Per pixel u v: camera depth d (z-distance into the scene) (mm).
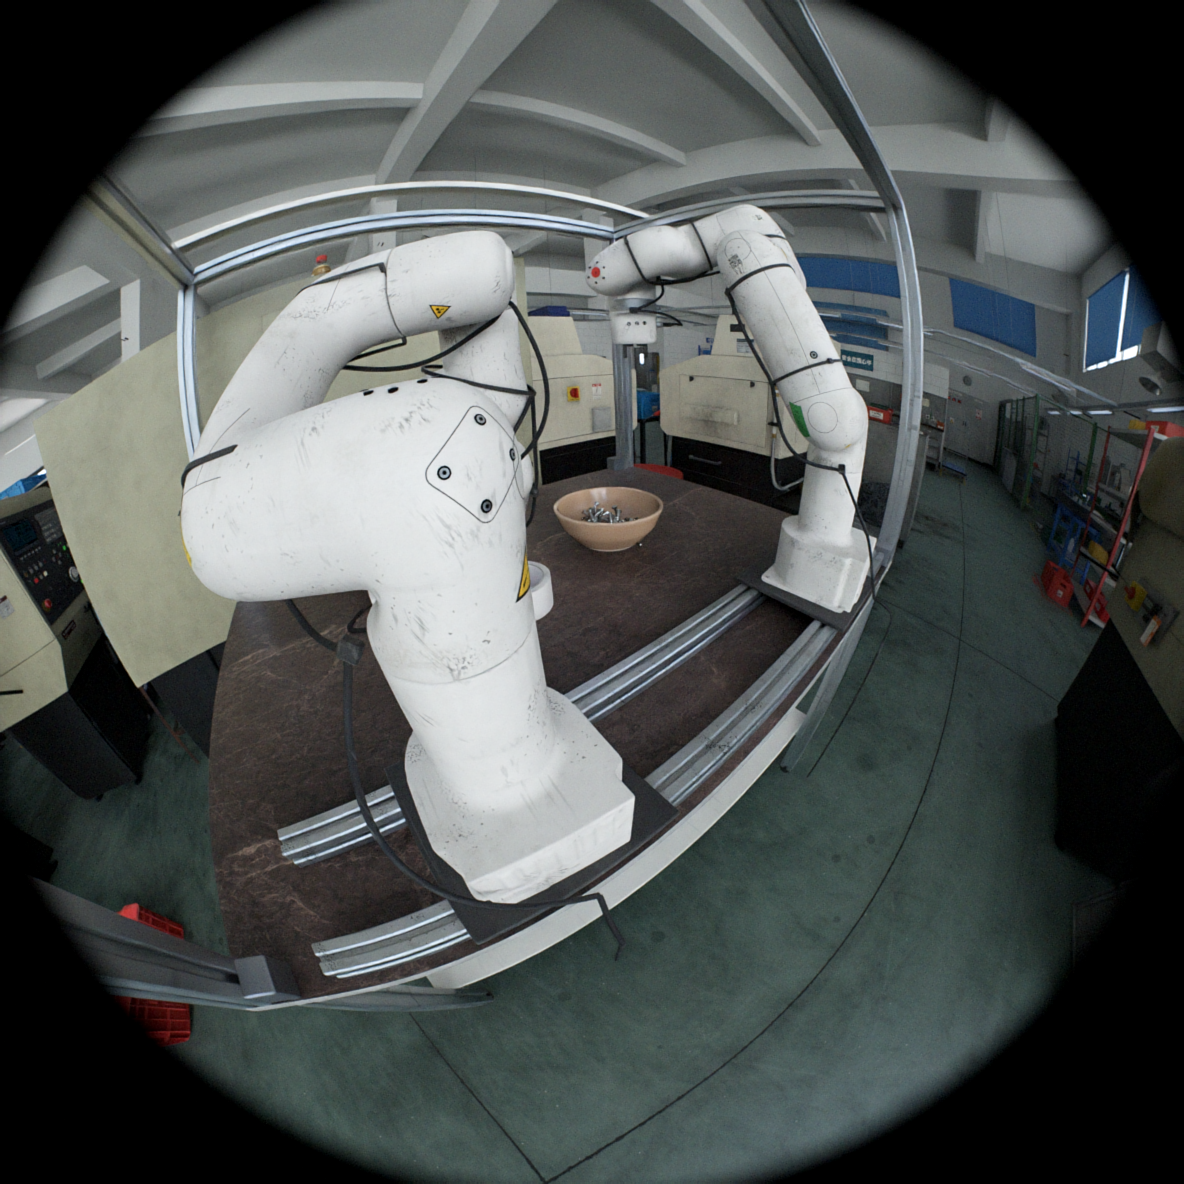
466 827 175
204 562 100
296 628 525
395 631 131
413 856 241
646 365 15586
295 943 130
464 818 180
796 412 328
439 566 118
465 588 126
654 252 376
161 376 350
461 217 563
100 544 331
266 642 490
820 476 412
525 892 177
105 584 362
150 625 505
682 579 597
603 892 593
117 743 556
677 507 865
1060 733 528
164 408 394
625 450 1145
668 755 331
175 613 566
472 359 304
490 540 126
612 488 780
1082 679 483
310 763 310
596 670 437
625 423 1103
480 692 150
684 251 372
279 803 257
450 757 170
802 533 463
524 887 179
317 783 290
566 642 483
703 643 448
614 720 373
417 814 246
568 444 2306
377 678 431
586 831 181
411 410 106
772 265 259
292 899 169
